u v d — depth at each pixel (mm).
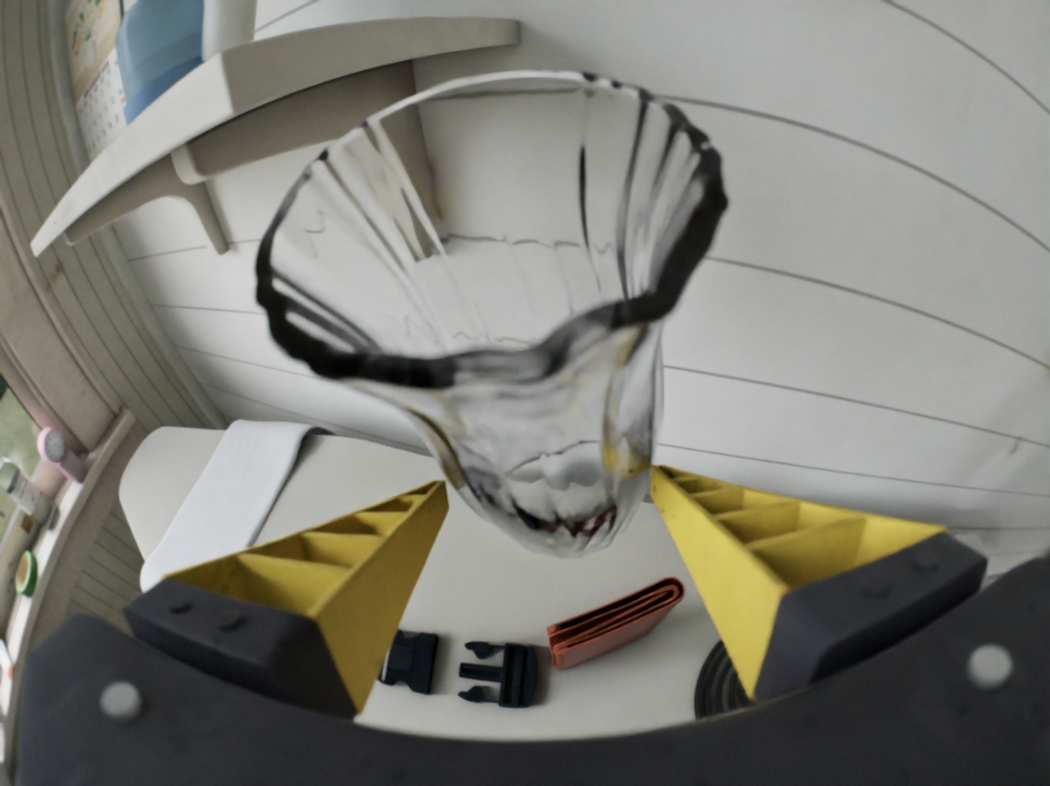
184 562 368
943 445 318
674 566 378
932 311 234
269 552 69
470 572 388
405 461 483
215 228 380
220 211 370
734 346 335
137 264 503
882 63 131
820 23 134
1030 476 276
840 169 200
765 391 358
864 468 386
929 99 129
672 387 390
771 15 144
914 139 156
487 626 349
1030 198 116
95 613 416
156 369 648
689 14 164
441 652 331
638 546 397
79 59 161
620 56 199
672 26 174
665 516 105
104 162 78
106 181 85
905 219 199
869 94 152
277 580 61
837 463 394
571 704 293
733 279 292
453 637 342
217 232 385
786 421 376
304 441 509
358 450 496
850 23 123
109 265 473
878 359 288
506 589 375
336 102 177
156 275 507
